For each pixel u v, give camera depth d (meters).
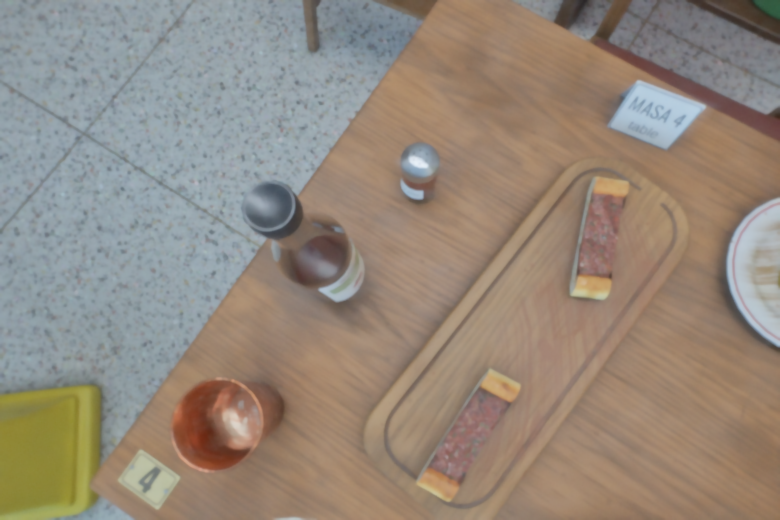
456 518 0.418
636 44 1.363
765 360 0.464
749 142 0.504
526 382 0.438
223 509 0.444
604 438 0.452
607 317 0.448
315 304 0.478
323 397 0.462
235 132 1.327
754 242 0.471
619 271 0.456
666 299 0.476
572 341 0.444
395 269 0.484
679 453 0.449
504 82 0.520
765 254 0.476
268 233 0.256
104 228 1.280
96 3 1.402
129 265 1.261
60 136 1.329
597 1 1.389
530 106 0.515
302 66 1.361
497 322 0.448
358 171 0.503
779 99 1.327
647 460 0.448
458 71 0.523
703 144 0.505
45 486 1.059
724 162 0.501
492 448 0.428
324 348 0.470
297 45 1.374
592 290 0.431
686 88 0.837
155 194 1.296
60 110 1.343
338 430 0.456
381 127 0.512
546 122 0.511
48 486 1.065
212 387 0.398
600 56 0.524
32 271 1.261
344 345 0.471
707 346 0.467
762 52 1.353
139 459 0.452
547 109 0.514
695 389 0.460
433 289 0.480
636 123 0.492
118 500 0.447
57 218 1.286
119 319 1.236
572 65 0.523
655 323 0.471
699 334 0.469
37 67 1.367
